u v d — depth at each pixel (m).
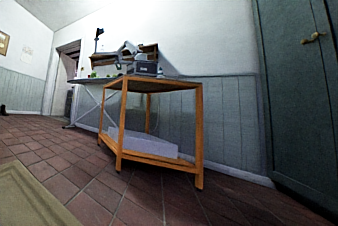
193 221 0.447
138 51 1.091
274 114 0.797
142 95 1.520
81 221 0.392
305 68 0.616
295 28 0.667
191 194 0.620
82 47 2.425
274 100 0.801
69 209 0.432
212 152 1.033
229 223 0.454
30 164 0.691
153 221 0.427
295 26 0.667
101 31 1.183
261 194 0.697
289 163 0.678
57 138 1.268
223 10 1.147
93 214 0.425
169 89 0.965
